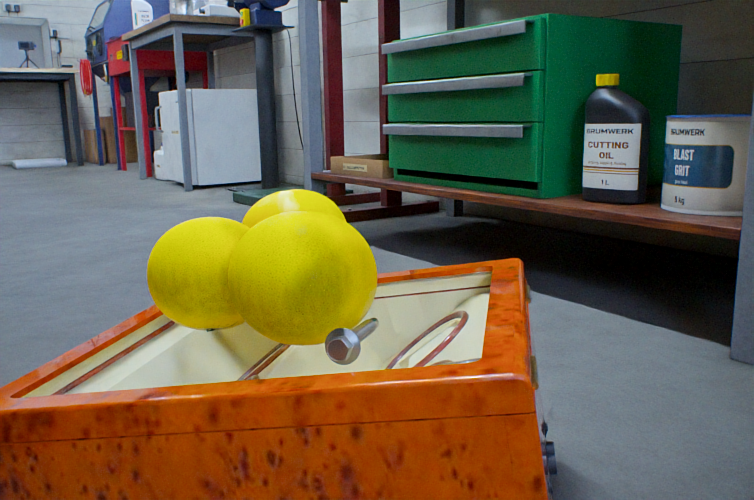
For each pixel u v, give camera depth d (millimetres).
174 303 589
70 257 1845
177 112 3524
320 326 490
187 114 3373
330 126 2688
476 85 1394
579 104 1355
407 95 1645
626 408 844
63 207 2904
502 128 1346
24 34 5581
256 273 484
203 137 3487
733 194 1067
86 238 2135
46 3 5713
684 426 793
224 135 3547
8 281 1585
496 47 1371
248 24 3178
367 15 2850
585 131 1266
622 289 1396
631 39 1413
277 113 3704
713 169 1071
